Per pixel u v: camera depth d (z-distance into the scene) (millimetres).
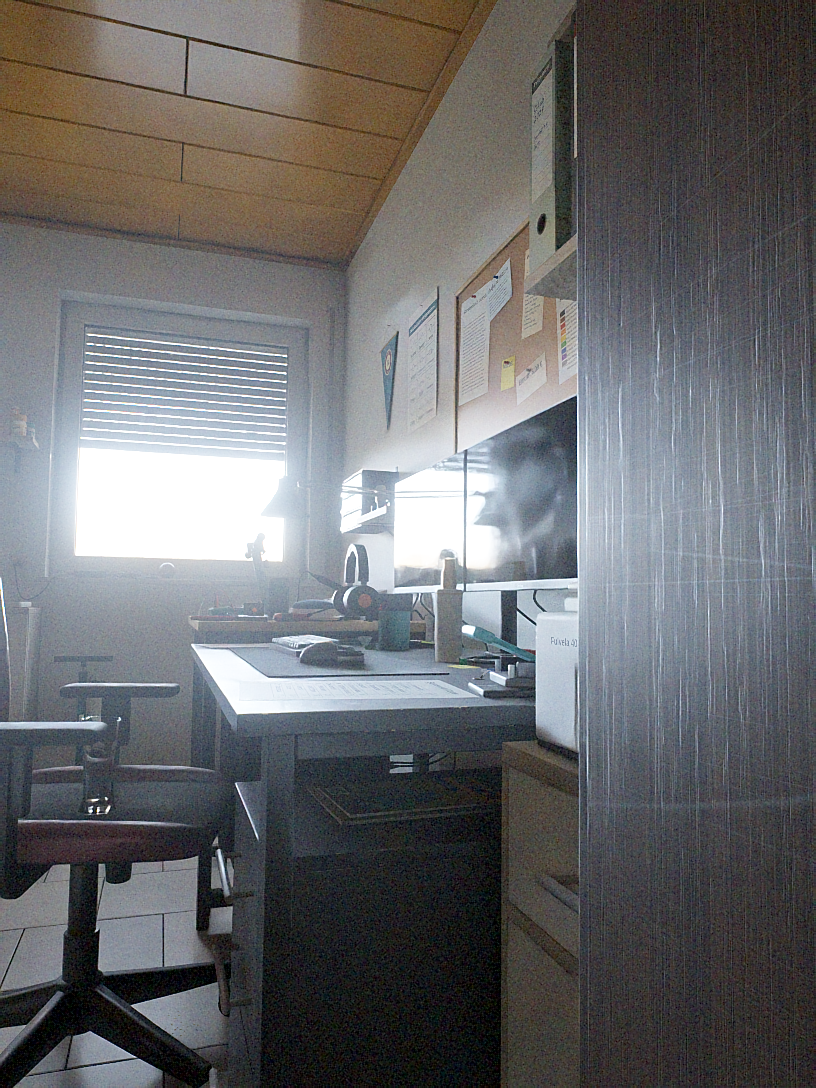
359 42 2275
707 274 242
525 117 1890
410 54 2322
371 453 3203
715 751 231
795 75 210
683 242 254
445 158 2443
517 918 834
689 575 245
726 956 224
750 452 221
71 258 3422
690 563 245
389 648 1901
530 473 1416
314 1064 892
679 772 247
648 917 260
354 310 3588
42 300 3375
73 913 1409
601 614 294
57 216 3333
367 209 3241
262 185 3064
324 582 2442
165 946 1914
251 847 1041
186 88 2493
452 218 2363
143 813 1361
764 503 216
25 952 1873
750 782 217
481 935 964
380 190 3055
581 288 324
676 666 250
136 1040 1317
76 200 3197
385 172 2961
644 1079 259
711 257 240
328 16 2175
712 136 242
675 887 247
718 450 234
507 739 916
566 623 788
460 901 959
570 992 725
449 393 2337
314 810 1104
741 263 227
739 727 222
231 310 3629
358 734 862
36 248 3380
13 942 1926
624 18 292
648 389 270
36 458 3327
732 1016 221
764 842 211
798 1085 198
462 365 2215
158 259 3537
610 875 282
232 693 984
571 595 1601
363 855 925
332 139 2754
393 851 937
